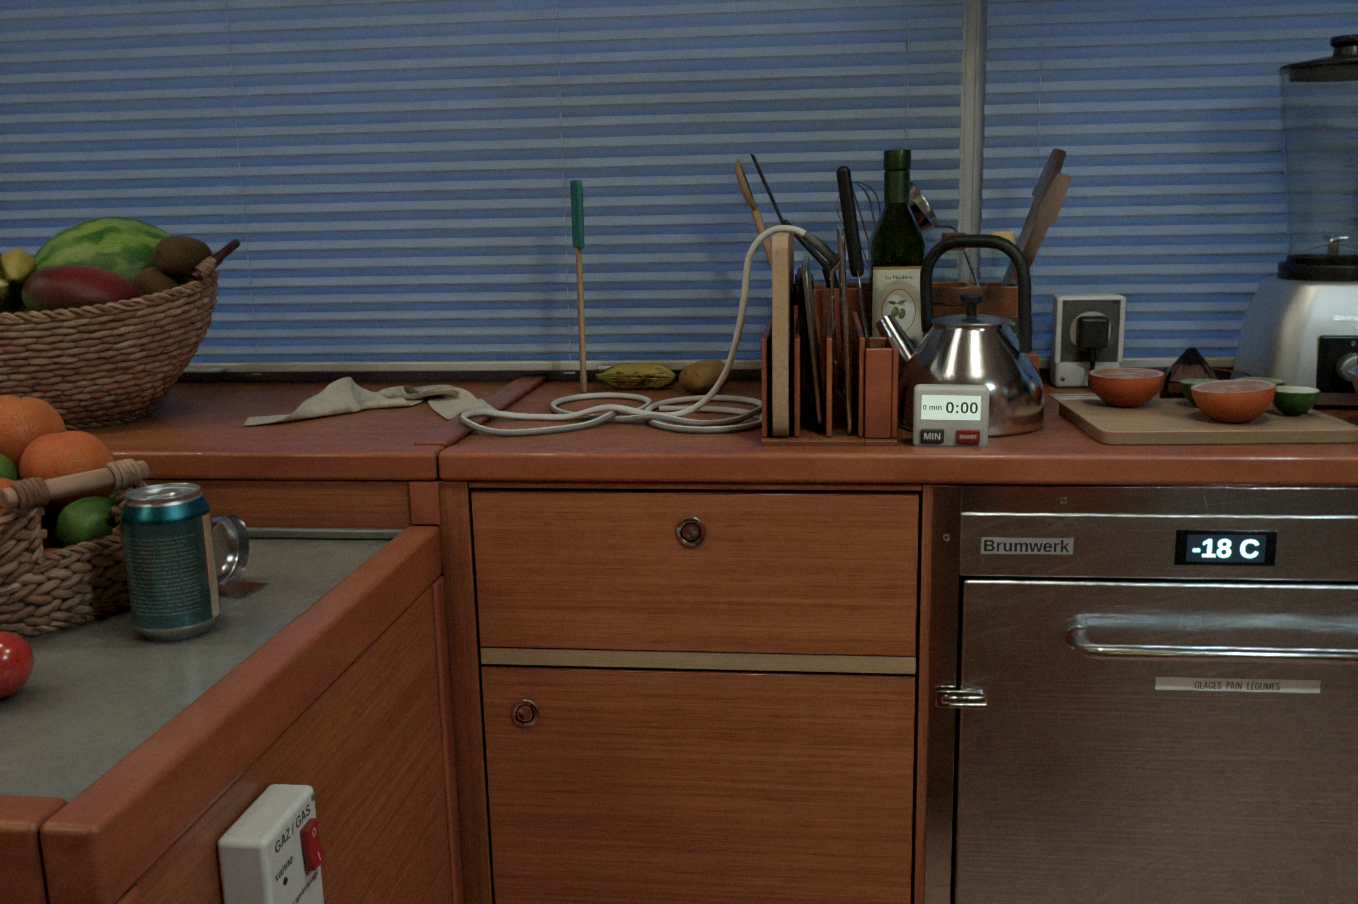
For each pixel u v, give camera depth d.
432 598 1.204
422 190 1.641
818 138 1.572
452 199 1.646
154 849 0.692
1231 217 1.532
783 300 1.185
